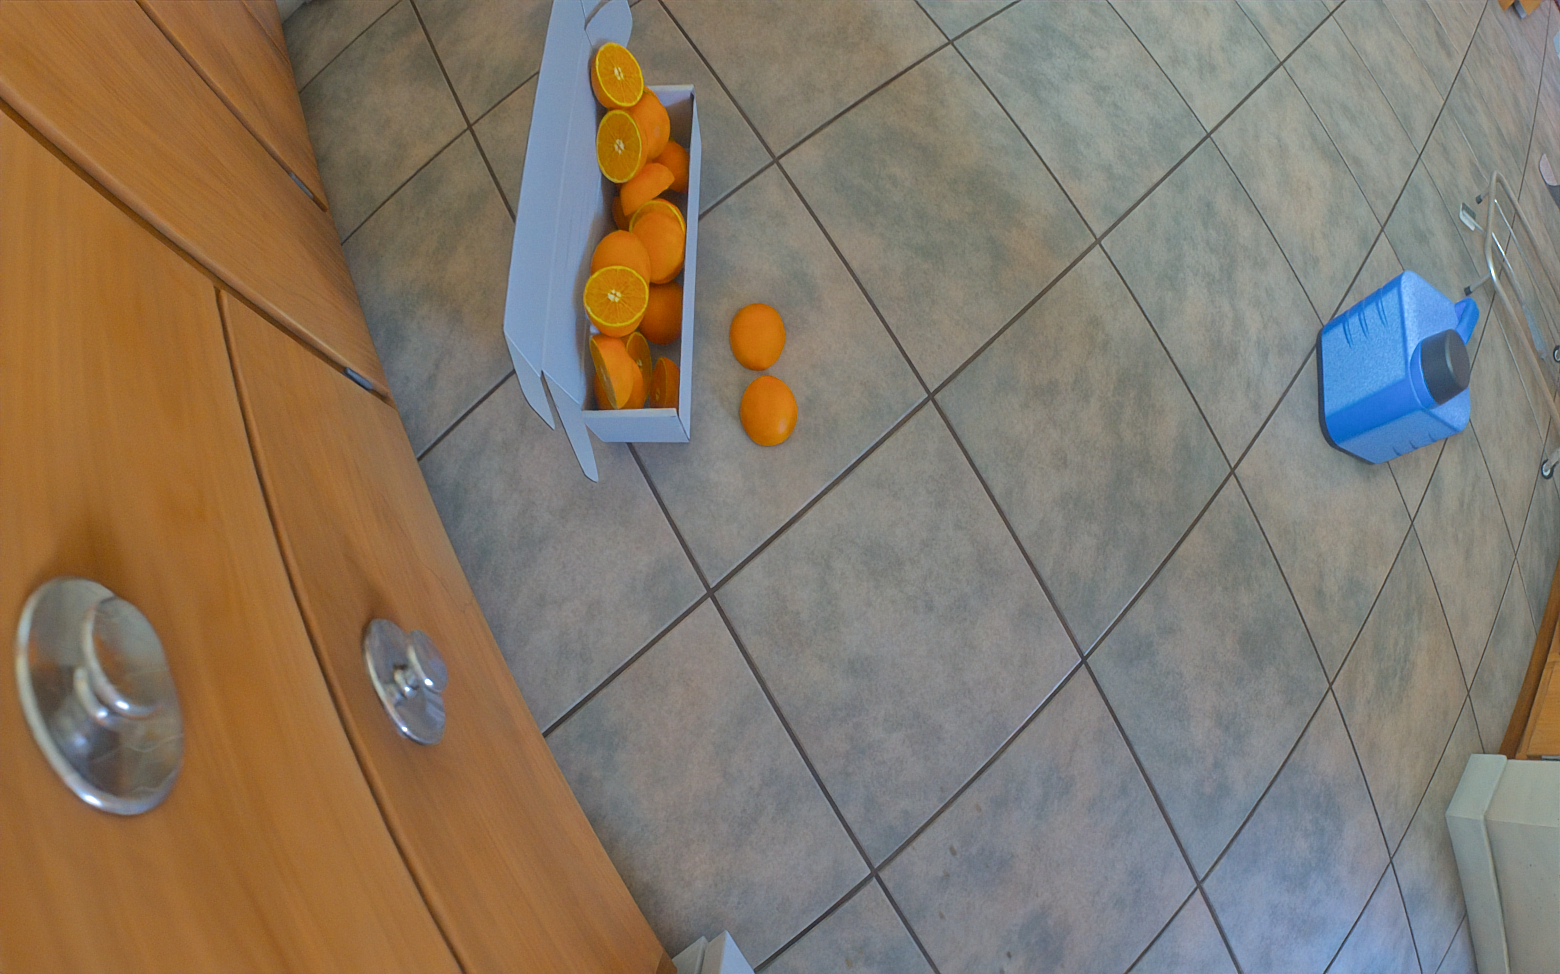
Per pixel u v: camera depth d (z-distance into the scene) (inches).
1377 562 30.93
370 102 36.07
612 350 26.39
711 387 32.57
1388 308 26.36
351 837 11.28
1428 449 32.31
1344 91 37.75
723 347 32.94
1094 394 32.66
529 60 36.31
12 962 2.94
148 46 14.17
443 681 17.16
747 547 31.20
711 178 34.66
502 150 35.11
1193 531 31.36
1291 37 38.42
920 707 29.90
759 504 31.56
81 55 10.01
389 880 11.69
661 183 29.12
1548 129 40.74
